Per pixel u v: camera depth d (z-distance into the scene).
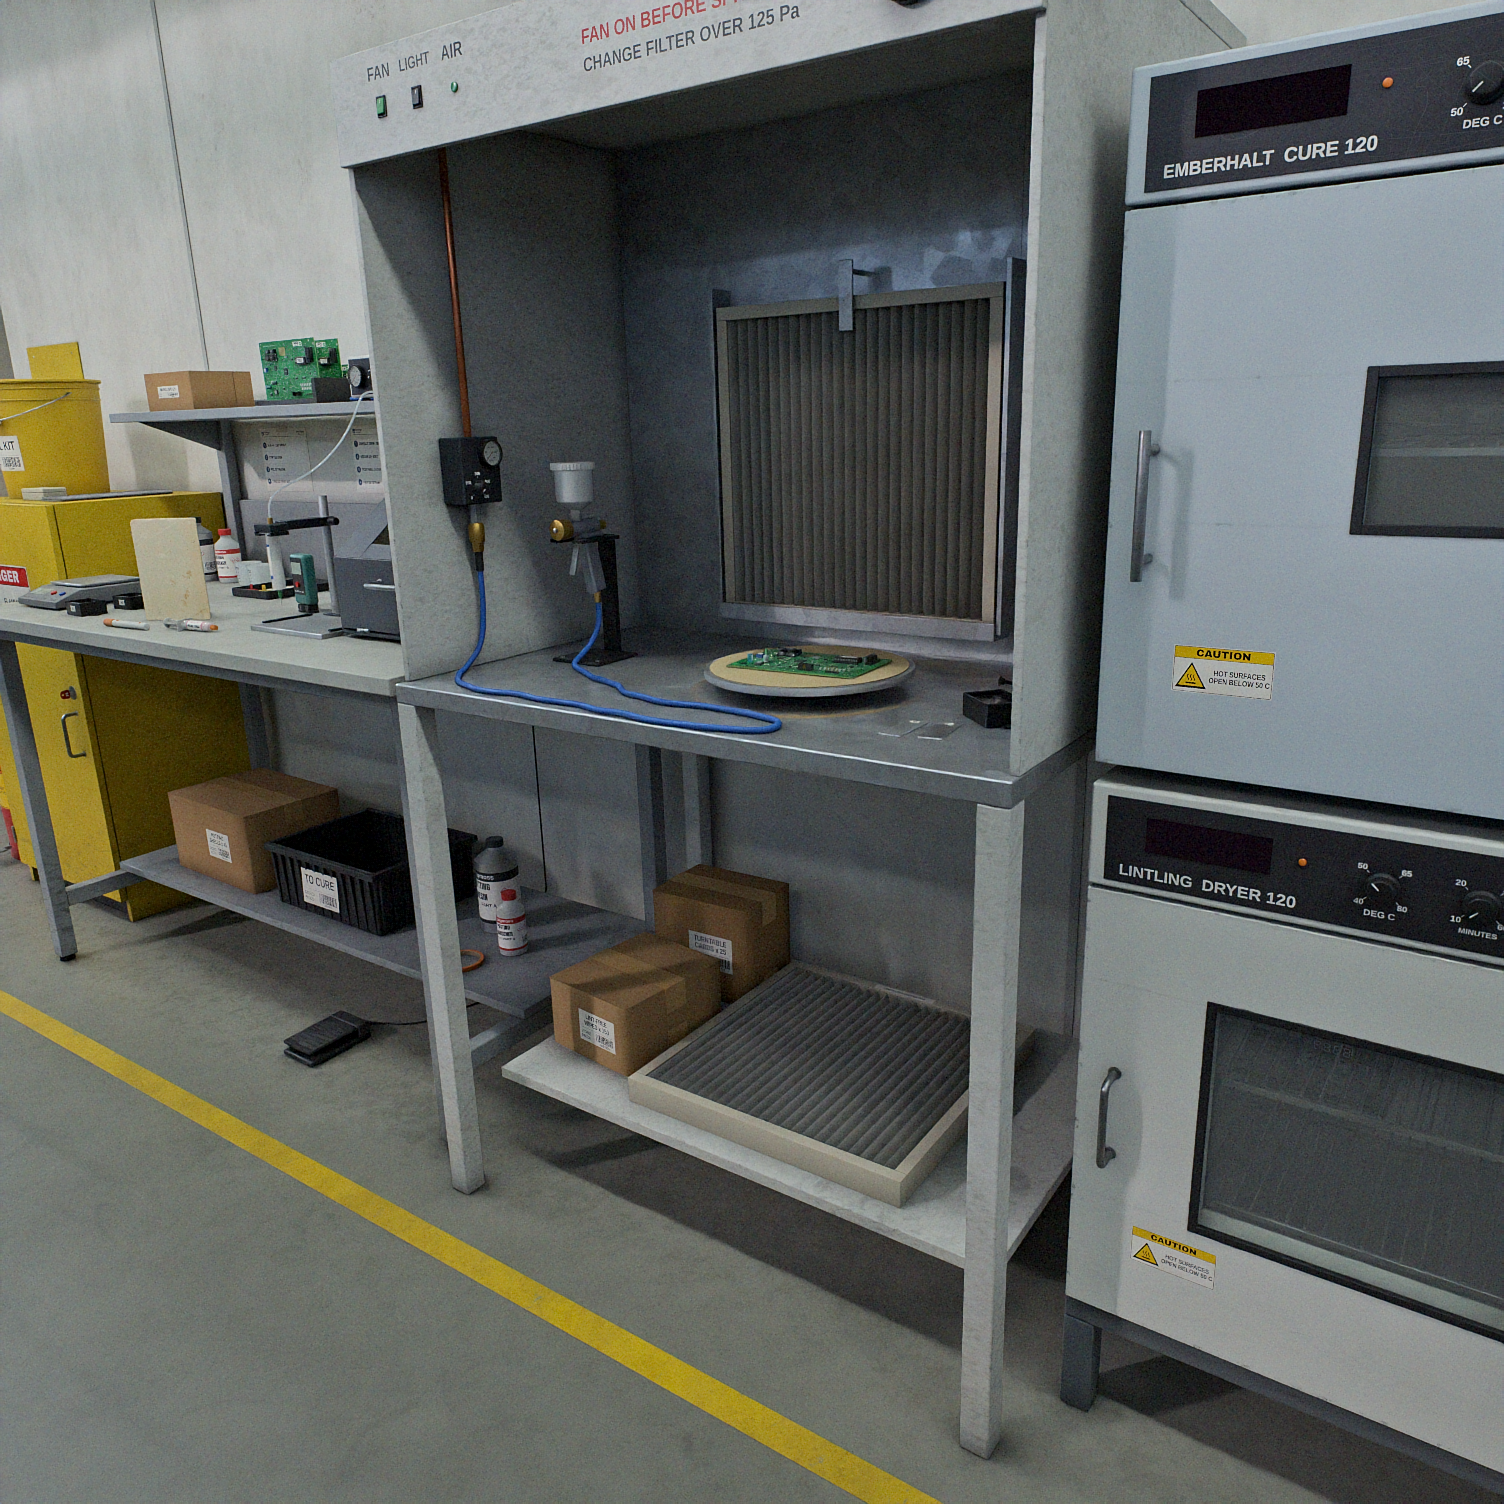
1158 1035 1.338
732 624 2.090
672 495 2.097
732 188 1.878
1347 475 1.092
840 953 2.358
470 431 1.777
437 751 1.811
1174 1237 1.389
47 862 2.862
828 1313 1.714
